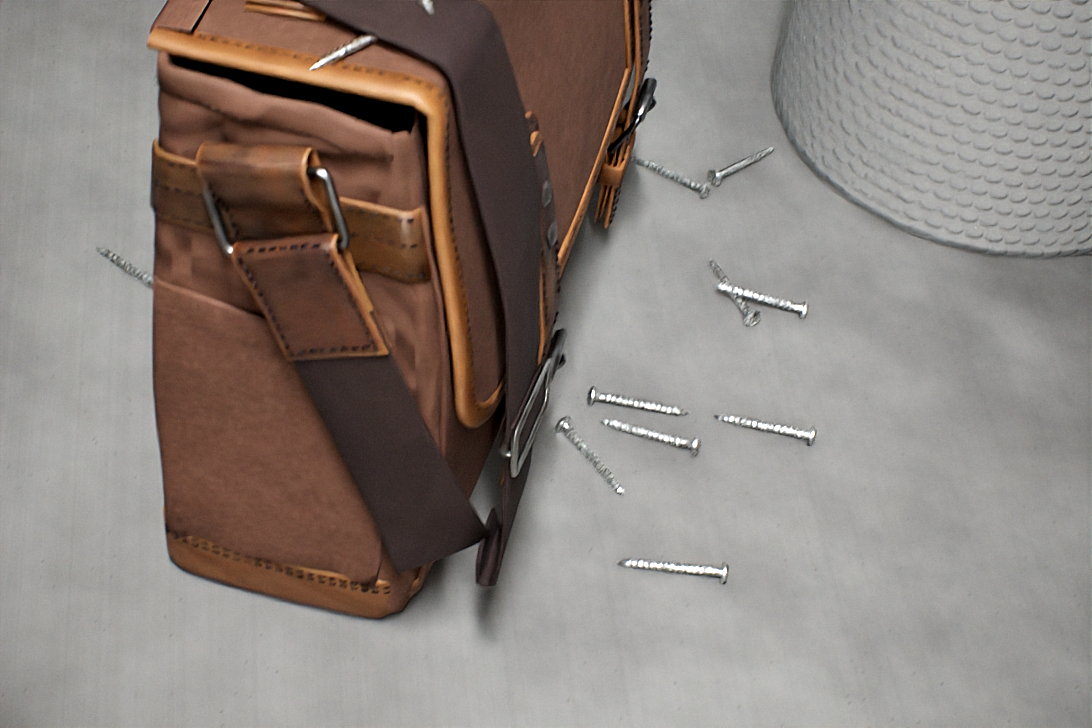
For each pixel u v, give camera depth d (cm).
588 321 113.7
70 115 120.8
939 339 115.5
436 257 82.5
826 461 108.5
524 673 97.6
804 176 123.7
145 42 125.9
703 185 120.8
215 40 78.3
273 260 80.2
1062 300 118.7
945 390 112.9
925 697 99.0
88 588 98.3
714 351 113.1
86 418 105.4
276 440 90.2
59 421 105.1
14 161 117.7
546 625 99.6
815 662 99.7
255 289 81.8
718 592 102.0
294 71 77.5
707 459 107.8
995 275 119.5
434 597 100.0
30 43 124.8
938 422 111.2
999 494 108.2
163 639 96.8
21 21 126.1
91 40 125.5
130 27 126.7
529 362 87.9
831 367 113.2
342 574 96.0
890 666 100.0
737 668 99.0
